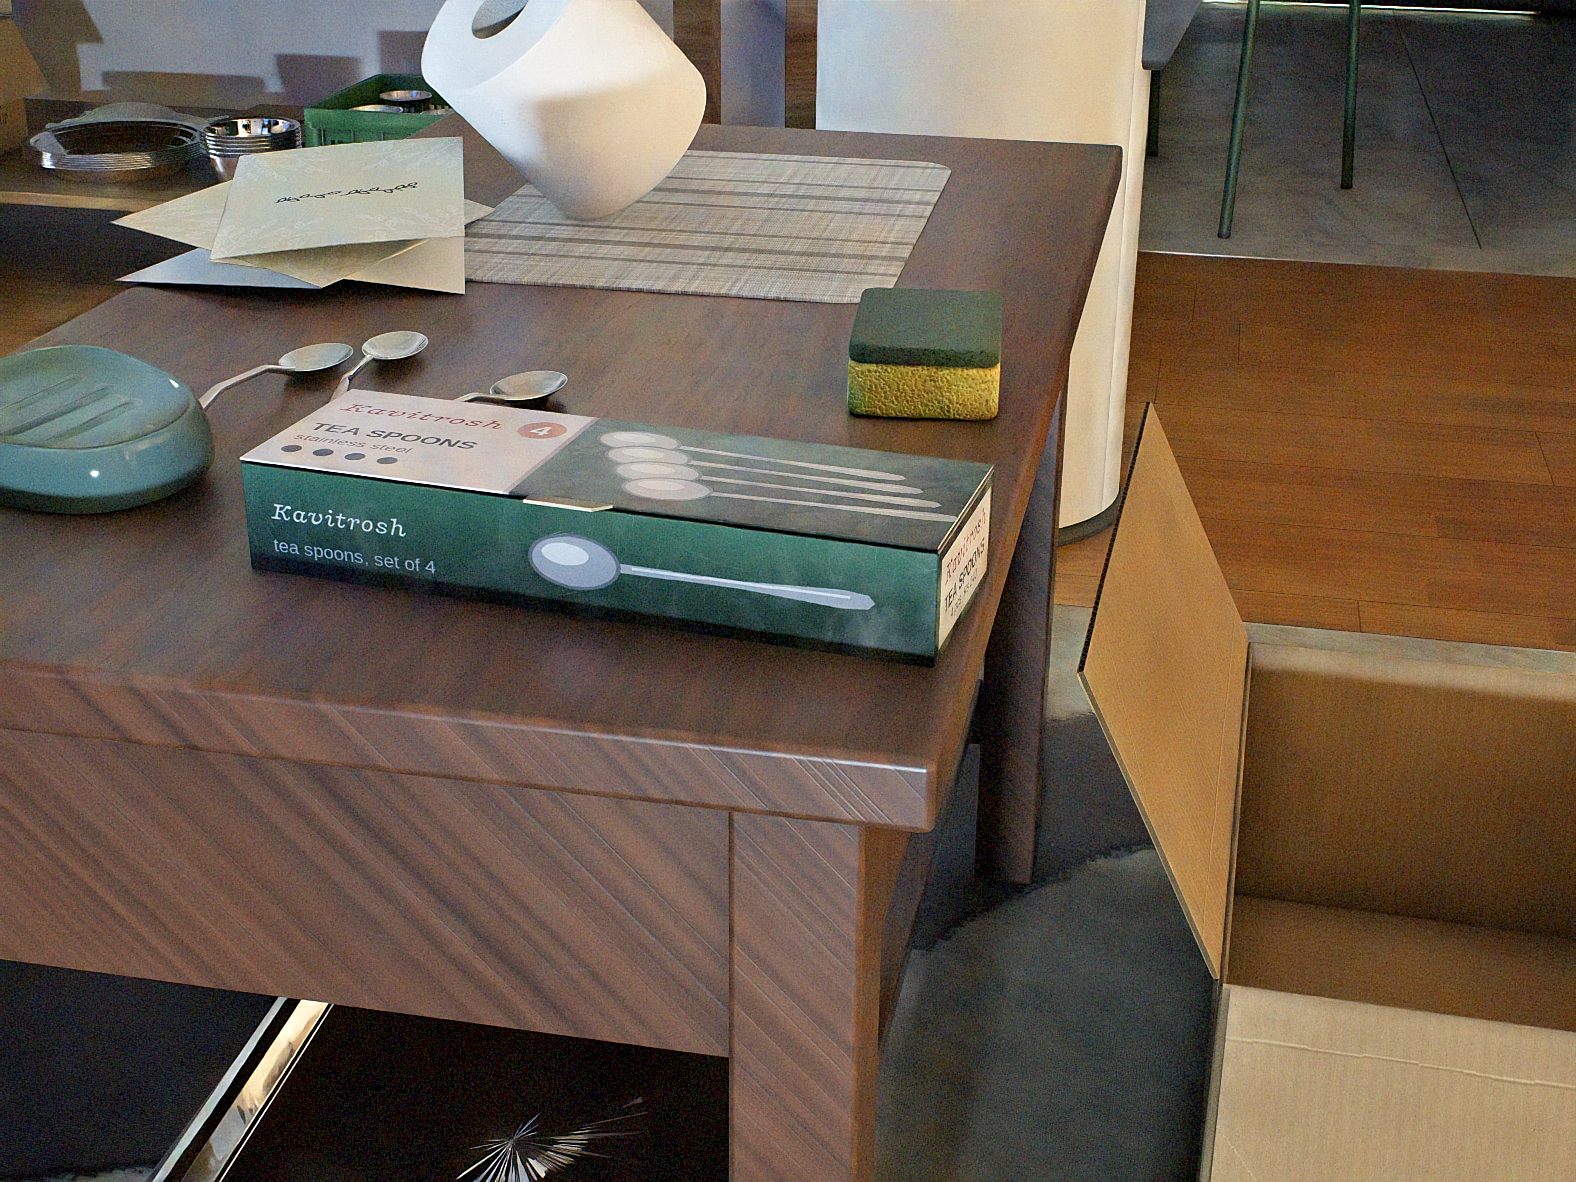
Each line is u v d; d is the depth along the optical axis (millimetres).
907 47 2016
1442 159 4018
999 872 1588
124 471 781
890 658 678
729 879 679
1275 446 2518
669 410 906
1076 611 2051
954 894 1576
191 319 1024
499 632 697
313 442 740
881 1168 1287
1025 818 1565
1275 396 2691
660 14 3365
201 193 1134
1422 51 5161
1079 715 1847
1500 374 2785
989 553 739
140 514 790
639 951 706
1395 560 2198
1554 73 4896
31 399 837
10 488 789
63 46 3597
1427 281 3208
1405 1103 1080
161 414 817
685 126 1172
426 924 720
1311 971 1480
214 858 727
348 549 727
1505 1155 1069
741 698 654
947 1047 1401
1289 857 1549
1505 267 3280
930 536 665
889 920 1250
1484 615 2072
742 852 672
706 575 687
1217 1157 1097
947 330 909
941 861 1619
